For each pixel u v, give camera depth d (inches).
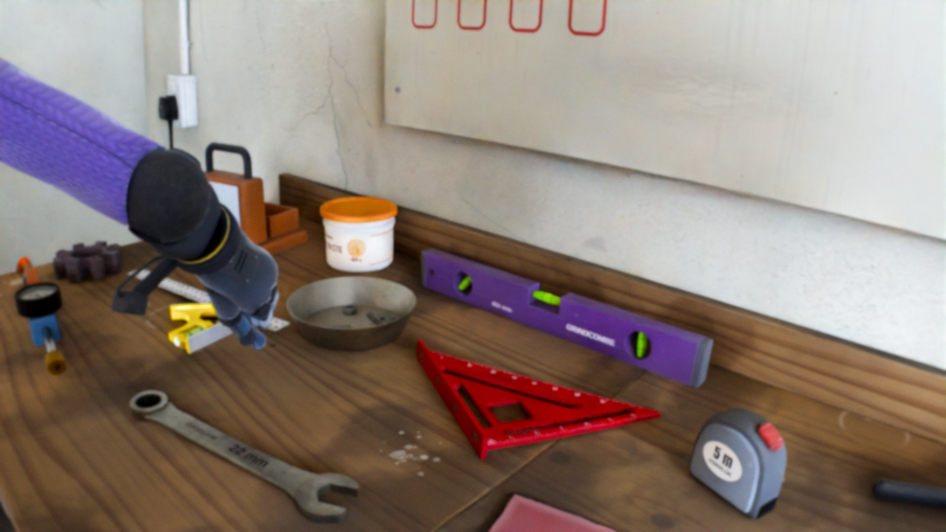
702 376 25.40
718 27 23.28
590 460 20.71
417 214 37.59
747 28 22.56
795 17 21.28
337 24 39.69
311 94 43.04
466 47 31.60
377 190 40.60
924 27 18.43
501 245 33.69
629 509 18.40
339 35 39.79
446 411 23.19
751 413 18.65
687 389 25.26
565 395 23.96
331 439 21.10
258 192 35.72
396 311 30.60
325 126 42.74
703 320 27.08
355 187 42.01
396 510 18.00
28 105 15.03
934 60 18.48
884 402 22.45
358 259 35.47
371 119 39.49
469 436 21.42
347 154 41.81
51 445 18.94
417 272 36.37
